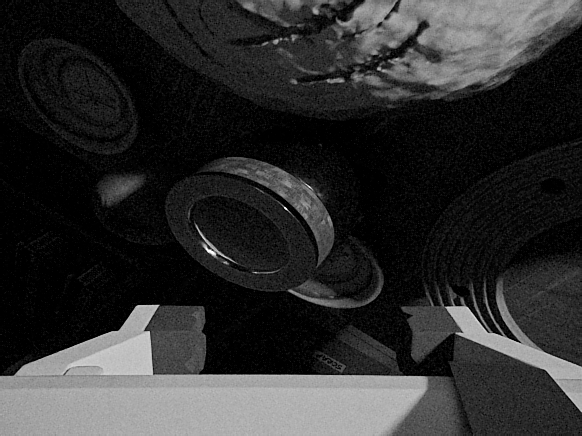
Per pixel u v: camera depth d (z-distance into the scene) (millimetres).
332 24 207
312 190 285
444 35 202
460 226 333
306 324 1954
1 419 79
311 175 287
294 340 1899
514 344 116
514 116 297
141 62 389
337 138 326
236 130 390
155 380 88
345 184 299
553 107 286
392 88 233
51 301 2001
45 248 1691
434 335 123
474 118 307
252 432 75
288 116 362
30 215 1762
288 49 225
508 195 304
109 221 391
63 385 87
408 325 127
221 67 256
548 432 68
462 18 196
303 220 274
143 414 79
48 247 1696
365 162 358
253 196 274
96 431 76
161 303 2346
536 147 302
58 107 440
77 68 409
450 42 205
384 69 222
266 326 2102
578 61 268
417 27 202
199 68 269
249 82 254
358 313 458
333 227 295
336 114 267
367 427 76
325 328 1946
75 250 1780
